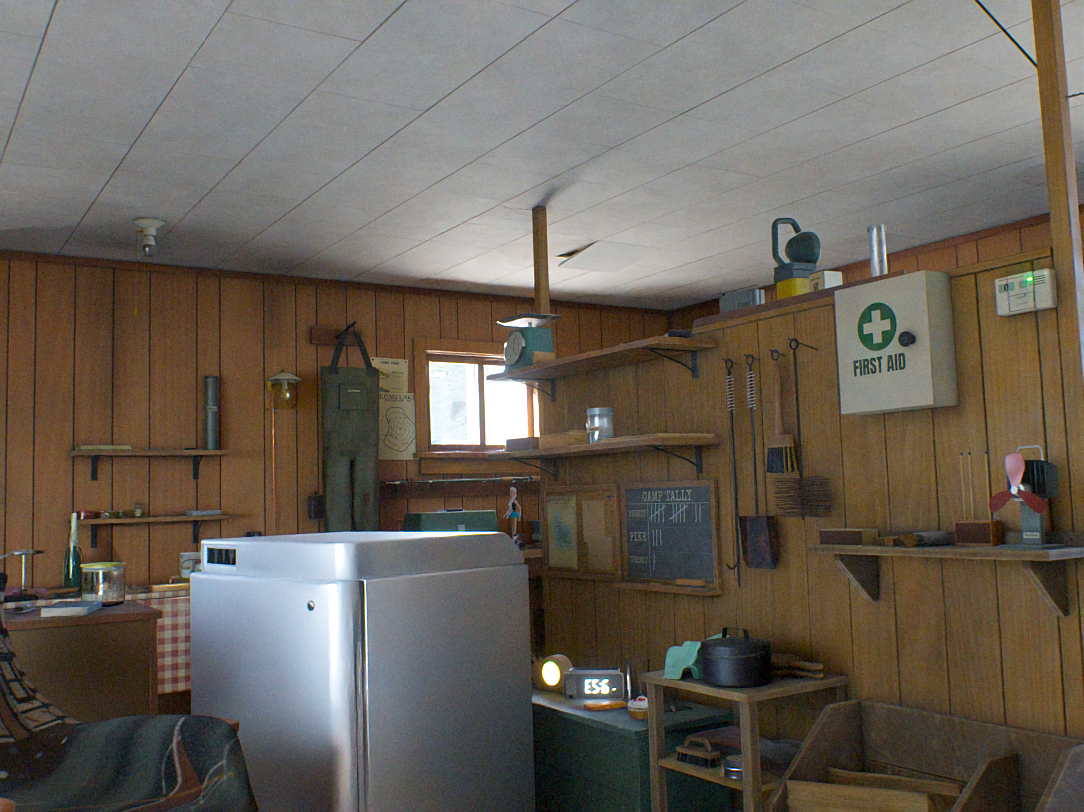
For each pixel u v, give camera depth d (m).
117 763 2.026
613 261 4.640
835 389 2.610
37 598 3.800
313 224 3.977
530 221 4.037
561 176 3.480
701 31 2.409
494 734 2.726
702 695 3.000
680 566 3.080
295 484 4.784
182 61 2.480
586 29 2.382
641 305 5.909
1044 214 4.135
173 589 4.040
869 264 4.872
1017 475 2.059
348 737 2.404
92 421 4.331
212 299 4.654
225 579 2.704
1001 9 2.334
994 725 2.186
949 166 3.489
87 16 2.232
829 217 4.107
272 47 2.422
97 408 4.346
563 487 3.601
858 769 2.465
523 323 3.657
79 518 4.170
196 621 2.844
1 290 4.186
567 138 3.110
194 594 2.863
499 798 2.720
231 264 4.590
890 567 2.455
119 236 4.055
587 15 2.312
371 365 4.832
